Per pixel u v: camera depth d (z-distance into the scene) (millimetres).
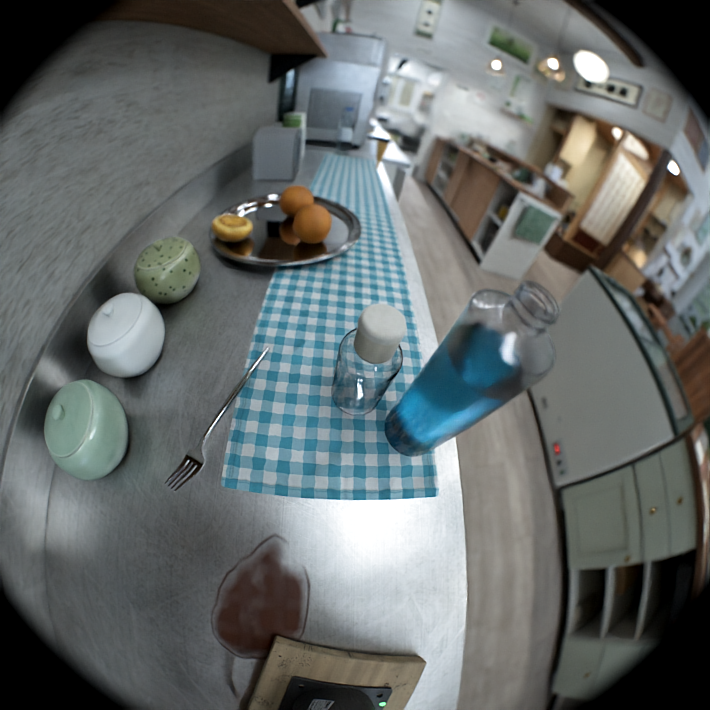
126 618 82
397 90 4567
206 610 123
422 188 3482
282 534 185
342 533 194
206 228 427
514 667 408
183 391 243
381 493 220
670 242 1293
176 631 97
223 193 534
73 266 183
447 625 141
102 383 220
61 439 115
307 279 373
